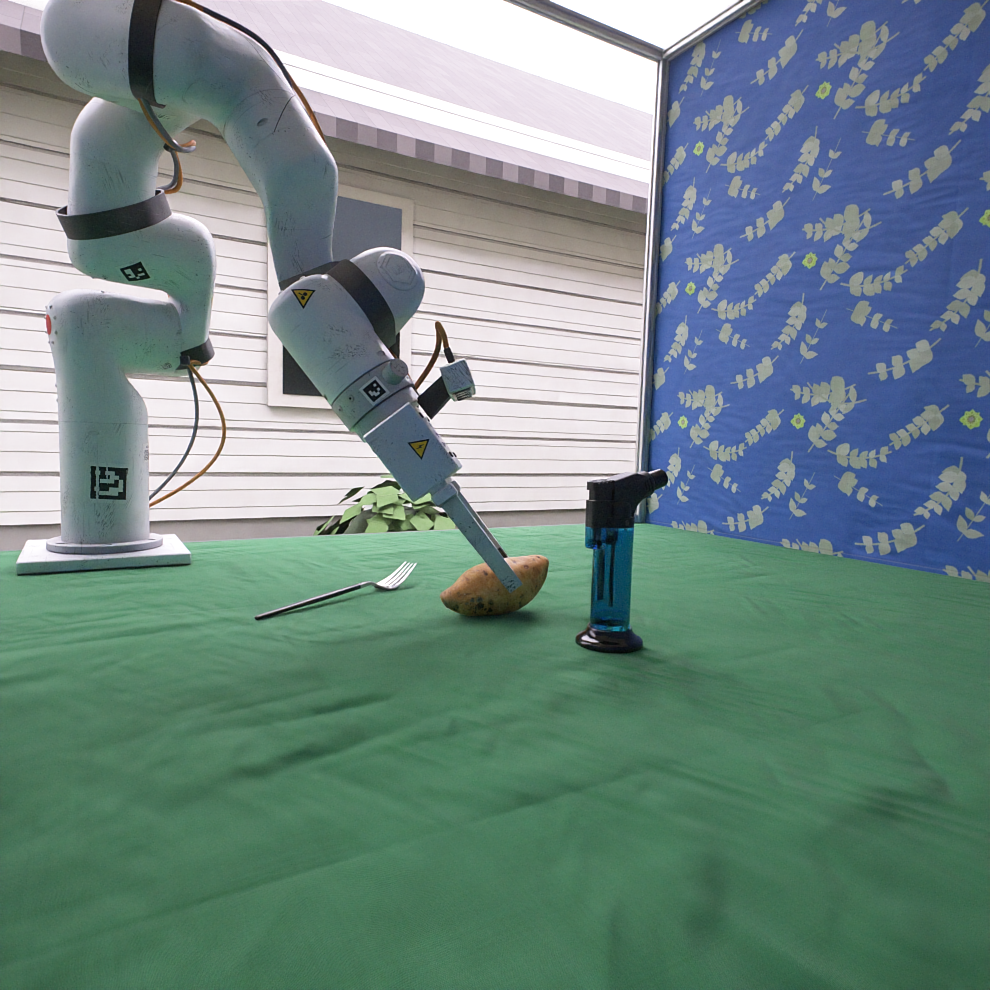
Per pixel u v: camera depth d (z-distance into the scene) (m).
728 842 0.295
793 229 1.145
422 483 0.612
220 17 0.669
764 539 1.201
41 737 0.376
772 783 0.348
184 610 0.642
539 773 0.349
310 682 0.466
